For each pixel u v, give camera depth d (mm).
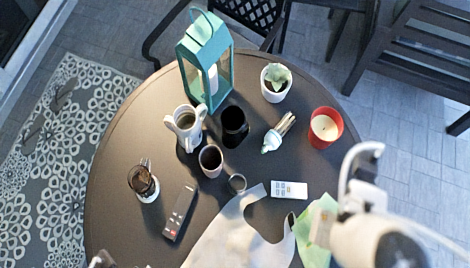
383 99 1935
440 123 1863
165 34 2177
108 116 1936
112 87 2015
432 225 1638
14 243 1658
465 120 1683
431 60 1526
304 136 1083
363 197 490
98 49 2146
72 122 1928
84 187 1768
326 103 1129
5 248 1648
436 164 1766
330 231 537
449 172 1745
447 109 1897
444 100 1921
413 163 1772
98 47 2152
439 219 1651
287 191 989
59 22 2240
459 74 1531
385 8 1447
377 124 1871
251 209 993
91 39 2181
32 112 1960
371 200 488
